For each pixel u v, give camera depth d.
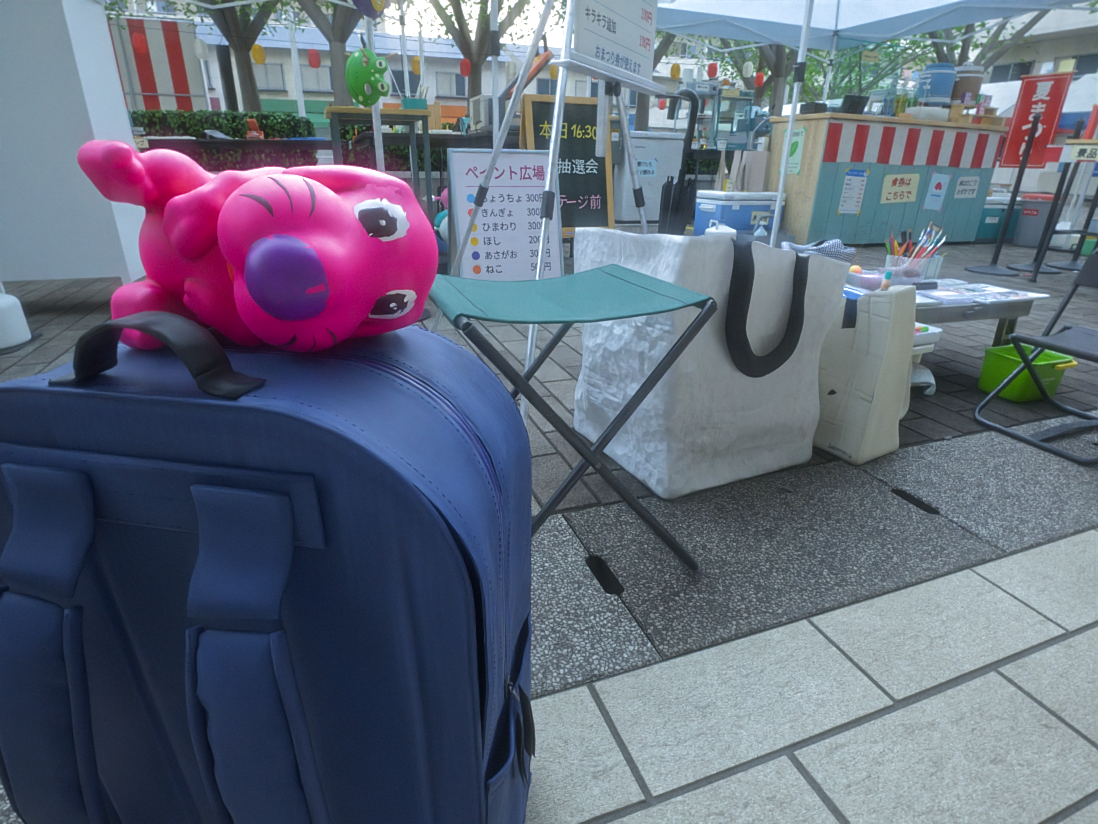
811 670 0.667
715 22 5.852
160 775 0.353
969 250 4.421
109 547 0.277
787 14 5.943
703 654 0.689
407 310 0.307
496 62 2.644
